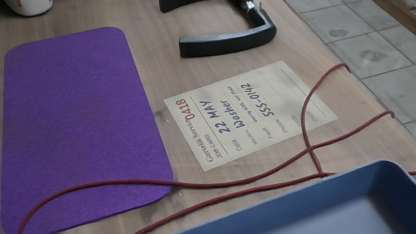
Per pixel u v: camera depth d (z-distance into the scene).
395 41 2.046
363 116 0.405
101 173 0.361
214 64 0.472
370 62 1.933
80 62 0.477
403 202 0.309
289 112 0.412
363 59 1.951
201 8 0.561
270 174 0.359
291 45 0.494
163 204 0.341
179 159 0.374
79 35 0.517
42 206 0.339
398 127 0.394
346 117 0.405
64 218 0.330
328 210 0.324
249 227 0.299
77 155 0.377
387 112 0.403
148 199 0.341
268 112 0.413
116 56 0.483
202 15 0.548
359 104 0.418
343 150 0.376
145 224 0.328
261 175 0.354
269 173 0.356
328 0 2.348
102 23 0.541
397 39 2.058
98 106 0.423
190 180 0.357
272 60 0.474
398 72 1.875
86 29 0.532
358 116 0.406
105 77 0.456
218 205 0.338
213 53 0.479
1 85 0.457
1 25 0.545
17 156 0.378
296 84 0.441
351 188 0.319
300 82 0.444
